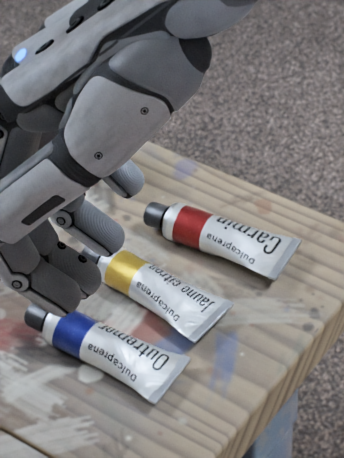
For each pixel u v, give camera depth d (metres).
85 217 0.485
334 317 0.791
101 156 0.399
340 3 2.379
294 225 0.848
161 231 0.849
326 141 2.093
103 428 0.732
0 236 0.416
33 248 0.454
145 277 0.787
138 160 0.903
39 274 0.455
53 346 0.779
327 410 1.691
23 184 0.408
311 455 1.640
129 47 0.390
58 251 0.475
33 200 0.408
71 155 0.400
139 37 0.390
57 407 0.745
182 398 0.746
